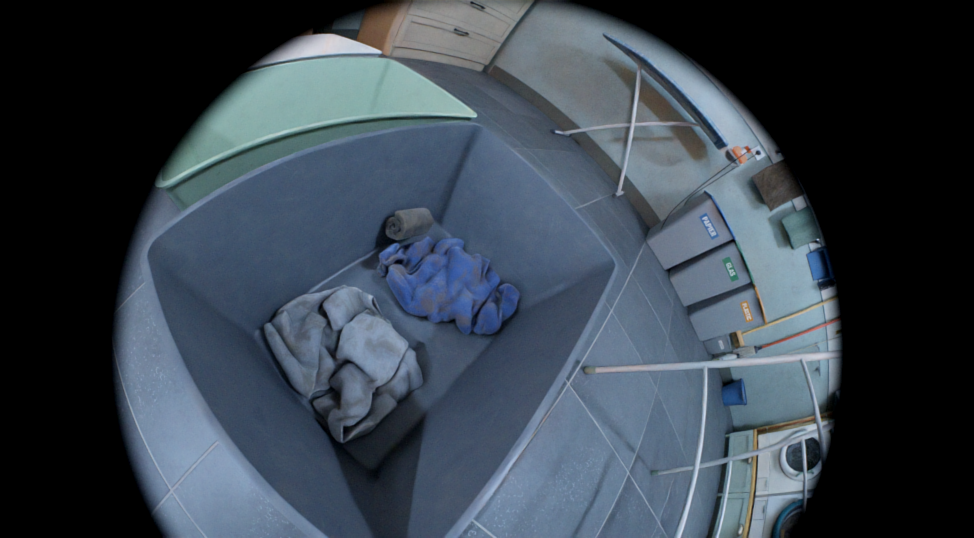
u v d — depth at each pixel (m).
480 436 0.251
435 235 0.545
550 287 0.510
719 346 1.419
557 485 0.518
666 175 1.216
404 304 0.436
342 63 0.272
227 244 0.177
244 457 0.109
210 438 0.242
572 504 0.524
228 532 0.206
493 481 0.186
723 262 1.031
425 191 0.431
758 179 0.681
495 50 1.093
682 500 0.825
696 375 1.219
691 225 1.068
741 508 0.899
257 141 0.151
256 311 0.295
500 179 0.411
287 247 0.268
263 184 0.166
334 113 0.398
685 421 0.972
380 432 0.385
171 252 0.112
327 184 0.243
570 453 0.560
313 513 0.130
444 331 0.490
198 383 0.105
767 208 0.770
